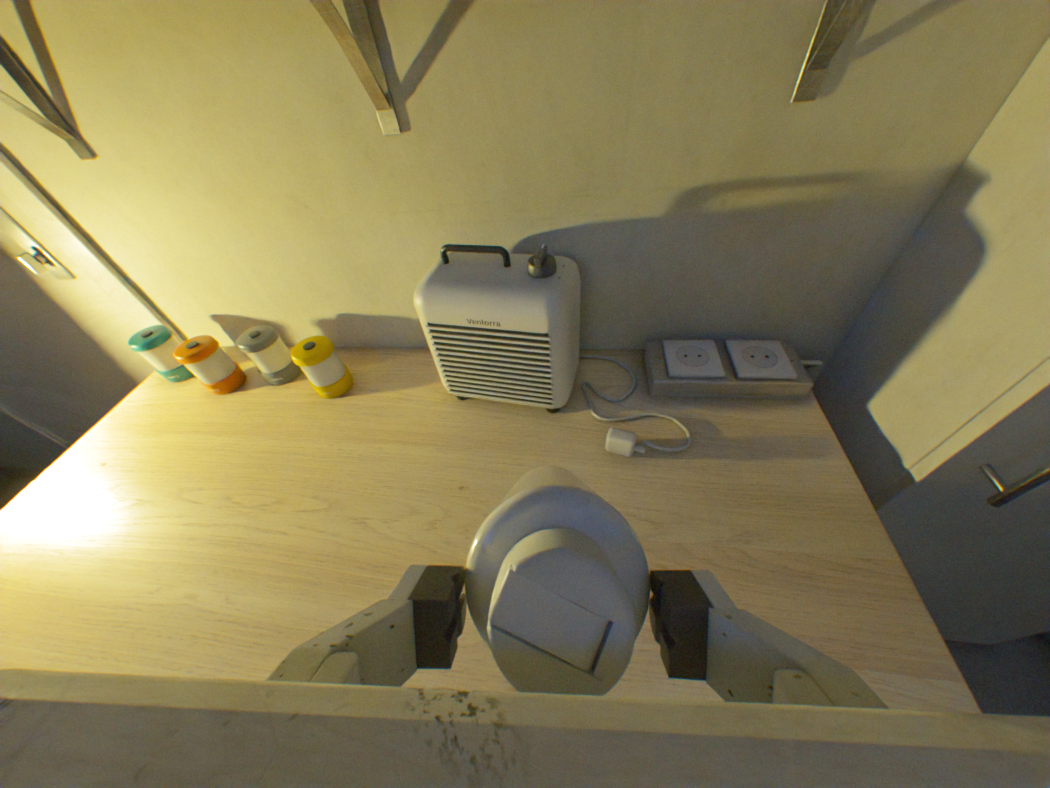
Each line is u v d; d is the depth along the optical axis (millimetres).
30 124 532
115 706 52
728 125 439
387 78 445
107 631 450
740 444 541
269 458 605
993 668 913
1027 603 730
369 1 398
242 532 521
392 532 501
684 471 521
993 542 578
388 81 447
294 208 577
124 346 875
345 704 52
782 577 422
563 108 446
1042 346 357
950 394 445
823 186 472
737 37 385
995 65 378
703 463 526
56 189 602
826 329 622
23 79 487
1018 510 508
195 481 588
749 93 416
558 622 75
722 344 632
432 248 599
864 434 577
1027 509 504
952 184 449
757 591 415
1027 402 373
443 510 515
